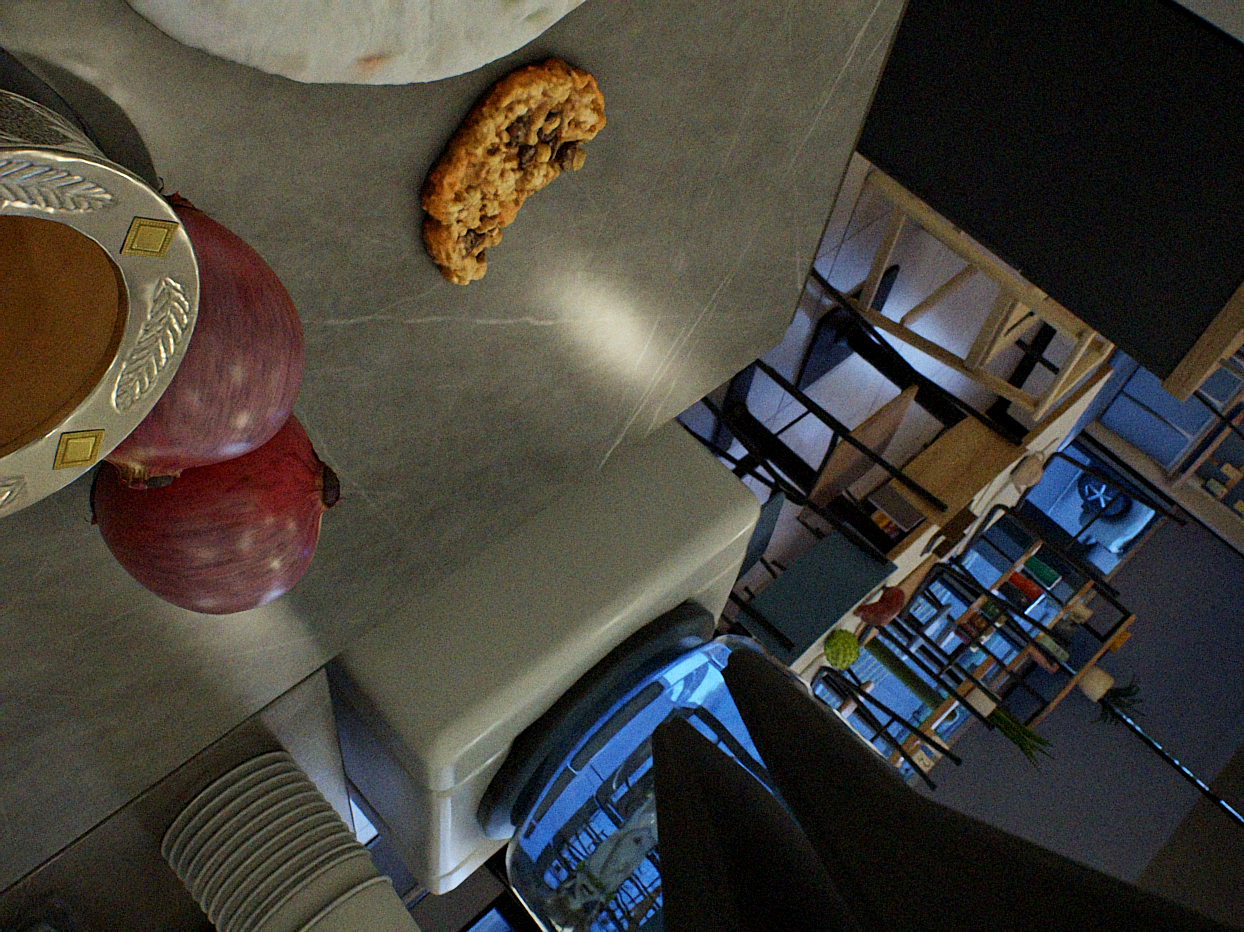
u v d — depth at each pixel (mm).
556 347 600
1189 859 5572
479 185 442
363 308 464
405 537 623
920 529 3159
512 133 435
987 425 3168
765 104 584
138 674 527
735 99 560
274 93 360
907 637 5858
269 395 327
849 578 2843
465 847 907
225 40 324
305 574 573
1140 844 5583
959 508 2980
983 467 3061
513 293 536
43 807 546
